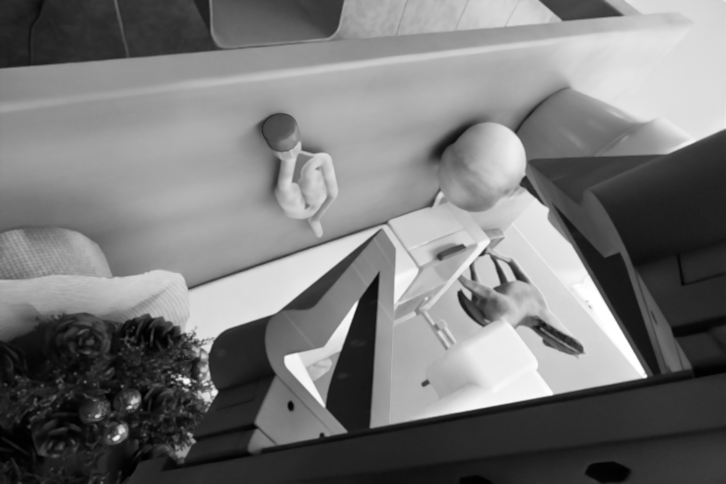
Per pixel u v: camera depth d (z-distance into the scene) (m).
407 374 0.779
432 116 0.350
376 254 0.137
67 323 0.186
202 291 0.374
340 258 0.430
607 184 0.058
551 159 0.109
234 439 0.078
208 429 0.085
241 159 0.276
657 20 0.442
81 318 0.192
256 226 0.351
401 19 1.208
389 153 0.363
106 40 0.859
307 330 0.099
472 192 0.373
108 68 0.204
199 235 0.321
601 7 0.495
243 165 0.282
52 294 0.191
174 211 0.285
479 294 0.616
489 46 0.316
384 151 0.357
